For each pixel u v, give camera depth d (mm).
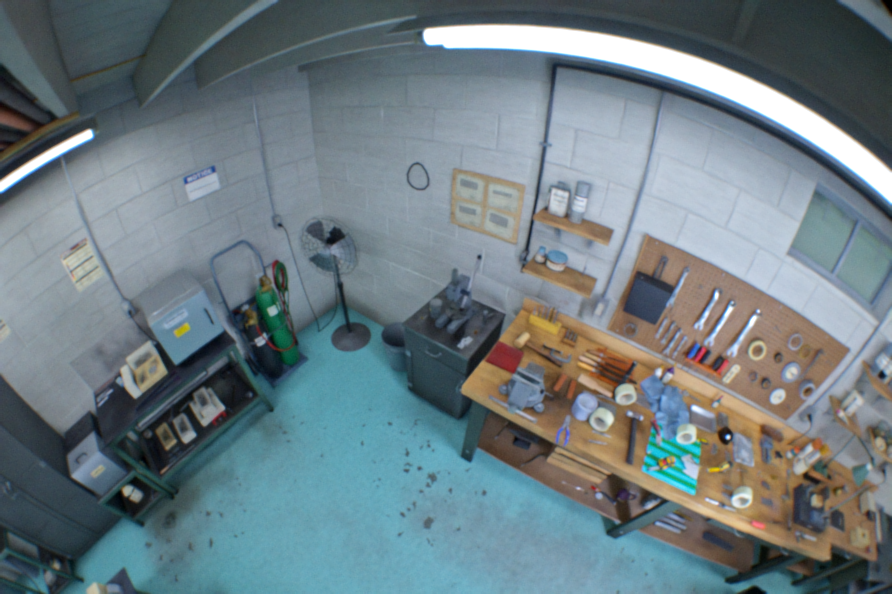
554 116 1232
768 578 941
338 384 2597
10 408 667
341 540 1641
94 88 751
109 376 1459
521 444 1954
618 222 1333
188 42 458
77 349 1213
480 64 1262
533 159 1427
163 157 1356
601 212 1363
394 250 2427
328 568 1489
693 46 243
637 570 1374
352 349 2885
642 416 1323
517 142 1419
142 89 877
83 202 1012
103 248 1231
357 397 2506
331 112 1991
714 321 1219
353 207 2436
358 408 2426
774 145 653
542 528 1706
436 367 2075
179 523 1505
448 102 1491
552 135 1294
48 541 699
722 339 1202
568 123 1213
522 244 1744
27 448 684
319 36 705
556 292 1774
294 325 2970
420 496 1905
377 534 1691
